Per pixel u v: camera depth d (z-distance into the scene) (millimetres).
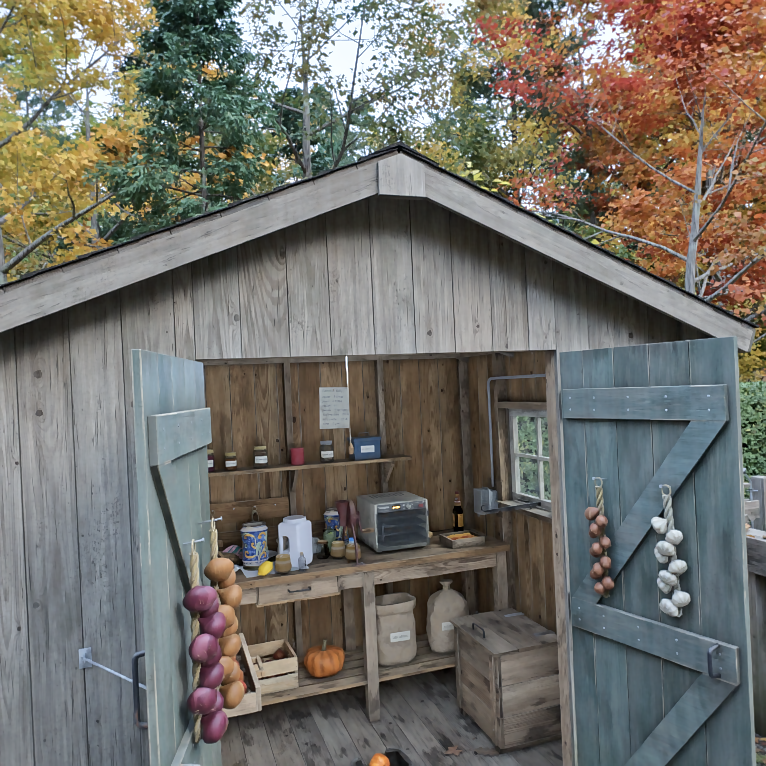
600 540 2051
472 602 4205
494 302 2208
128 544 1812
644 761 1996
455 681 3937
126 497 1812
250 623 3864
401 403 4203
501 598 3775
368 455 3895
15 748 1713
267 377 3916
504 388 3847
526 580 3722
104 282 1676
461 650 3498
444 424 4302
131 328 1822
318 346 2001
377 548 3662
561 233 2147
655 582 1959
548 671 3205
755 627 3205
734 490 1744
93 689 1778
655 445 1940
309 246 1996
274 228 1825
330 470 4039
